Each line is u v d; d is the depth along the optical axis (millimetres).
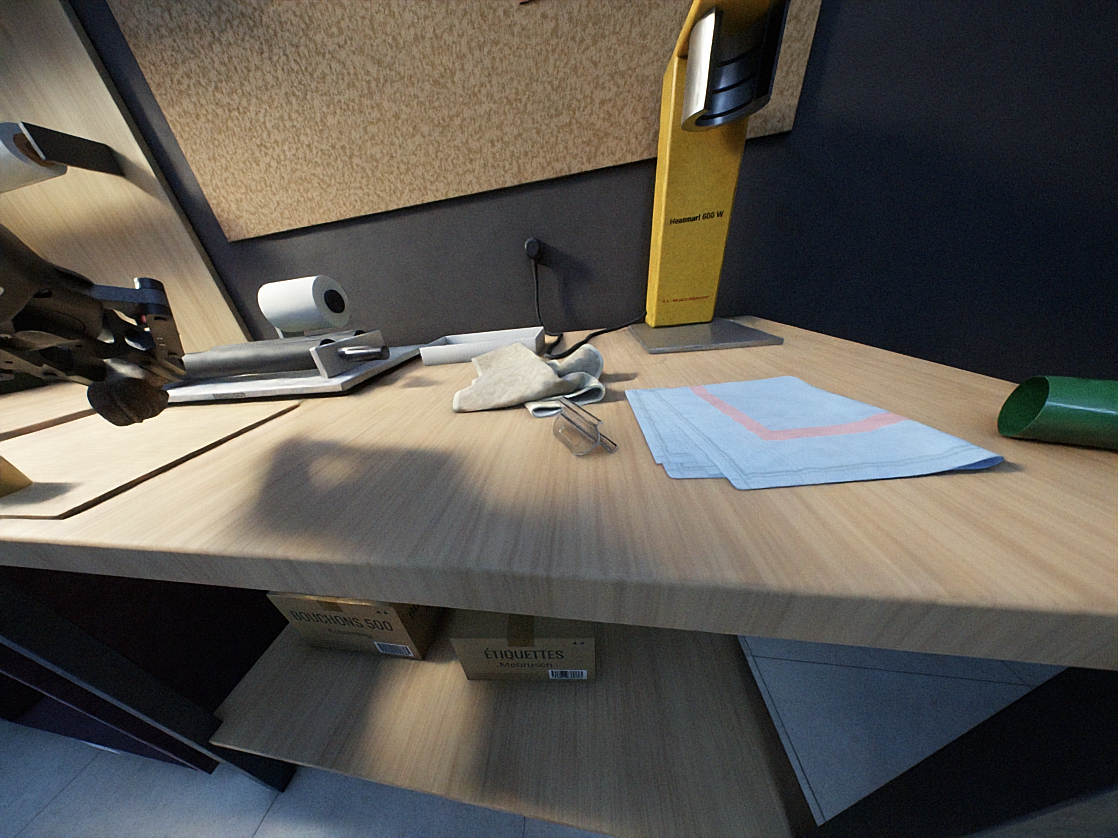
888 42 403
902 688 749
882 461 156
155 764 789
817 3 392
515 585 133
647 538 135
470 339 582
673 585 117
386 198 577
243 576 170
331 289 534
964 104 418
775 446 178
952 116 425
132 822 700
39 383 877
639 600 124
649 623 131
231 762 612
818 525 130
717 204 429
